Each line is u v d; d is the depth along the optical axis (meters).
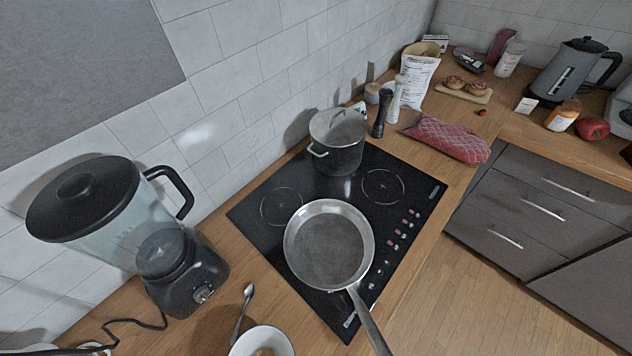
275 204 0.779
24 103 0.138
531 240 1.168
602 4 0.964
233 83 0.611
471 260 1.526
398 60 1.326
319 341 0.547
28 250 0.451
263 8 0.575
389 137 0.953
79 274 0.547
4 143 0.140
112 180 0.360
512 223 1.186
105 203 0.335
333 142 0.727
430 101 1.086
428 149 0.901
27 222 0.323
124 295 0.633
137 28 0.160
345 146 0.721
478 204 1.261
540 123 0.956
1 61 0.125
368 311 0.520
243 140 0.732
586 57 0.868
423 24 1.348
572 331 1.269
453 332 1.296
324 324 0.567
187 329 0.576
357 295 0.555
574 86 0.937
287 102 0.801
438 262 1.529
